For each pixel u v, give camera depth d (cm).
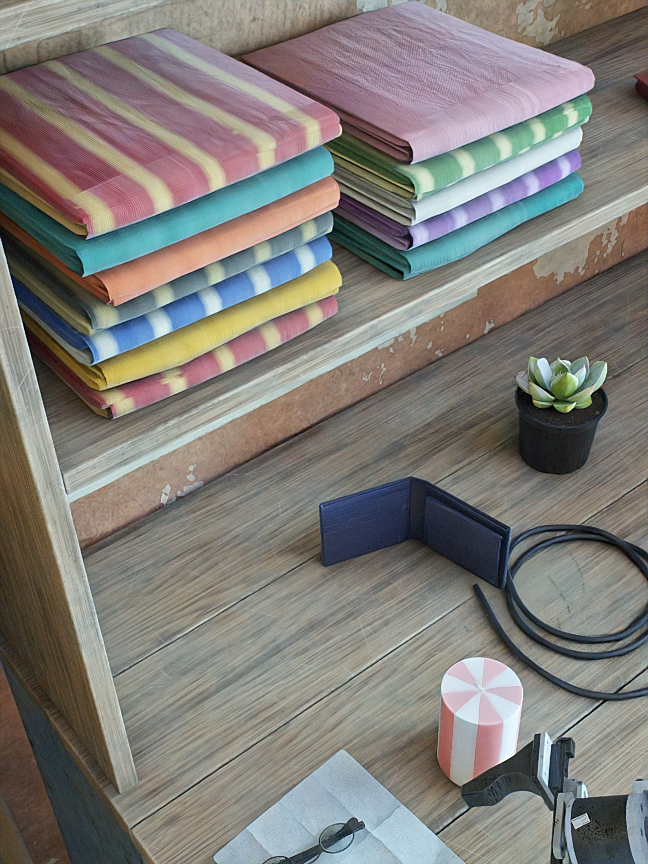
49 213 74.0
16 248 81.9
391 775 101.8
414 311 92.5
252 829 98.1
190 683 110.2
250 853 96.5
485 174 93.0
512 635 113.3
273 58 100.0
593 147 110.8
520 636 113.2
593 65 125.3
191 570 121.5
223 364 83.8
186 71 86.5
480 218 96.8
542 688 108.4
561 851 82.8
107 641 114.5
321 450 135.4
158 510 128.6
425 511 119.9
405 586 118.7
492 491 129.1
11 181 77.2
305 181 80.1
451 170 89.3
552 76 94.6
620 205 103.6
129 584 120.2
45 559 83.7
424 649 112.4
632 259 164.8
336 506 116.3
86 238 71.7
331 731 105.5
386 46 100.7
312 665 111.3
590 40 130.5
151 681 110.6
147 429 80.7
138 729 106.4
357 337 89.6
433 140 87.8
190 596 118.7
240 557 122.6
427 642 113.0
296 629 114.8
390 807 99.3
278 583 119.6
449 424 138.3
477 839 96.9
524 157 95.2
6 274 66.4
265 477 132.2
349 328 89.3
